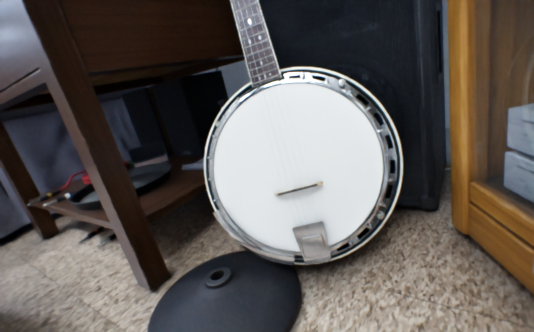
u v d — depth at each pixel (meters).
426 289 0.403
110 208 0.479
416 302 0.387
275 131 0.460
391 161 0.492
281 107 0.457
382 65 0.542
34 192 0.862
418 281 0.420
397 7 0.494
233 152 0.478
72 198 0.683
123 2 0.488
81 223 0.962
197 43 0.618
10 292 0.641
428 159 0.534
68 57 0.417
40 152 1.017
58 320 0.515
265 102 0.463
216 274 0.455
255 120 0.468
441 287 0.401
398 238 0.523
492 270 0.409
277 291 0.423
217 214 0.476
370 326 0.368
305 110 0.448
